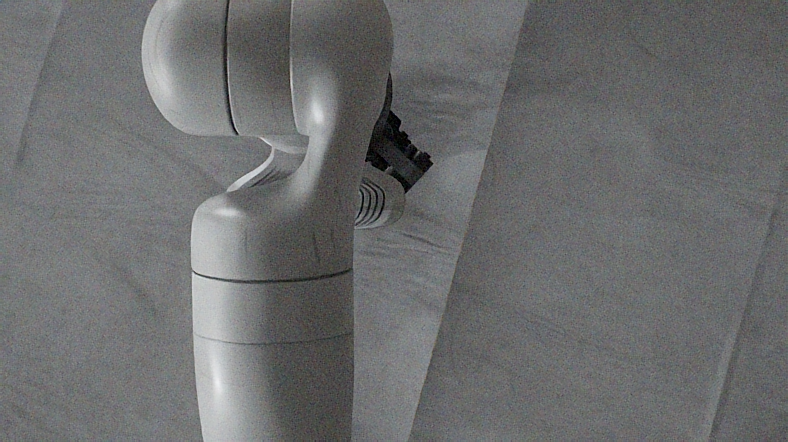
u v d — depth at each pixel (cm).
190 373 121.7
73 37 125.2
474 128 121.4
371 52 78.9
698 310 118.7
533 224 120.4
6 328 123.4
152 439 121.5
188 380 121.7
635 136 120.4
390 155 104.4
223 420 81.6
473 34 122.3
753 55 120.2
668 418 118.1
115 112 124.3
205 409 82.5
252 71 78.5
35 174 124.4
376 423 120.0
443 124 121.8
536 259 120.2
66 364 122.7
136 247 123.1
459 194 121.0
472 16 122.4
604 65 121.1
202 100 79.3
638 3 121.4
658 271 119.2
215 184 123.0
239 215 80.0
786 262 118.4
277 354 80.0
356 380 120.5
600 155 120.5
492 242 120.5
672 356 118.5
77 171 124.1
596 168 120.4
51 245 123.7
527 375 119.4
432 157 121.6
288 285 79.7
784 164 119.2
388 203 96.2
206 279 80.9
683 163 119.9
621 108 120.7
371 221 96.5
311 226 79.7
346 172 79.9
